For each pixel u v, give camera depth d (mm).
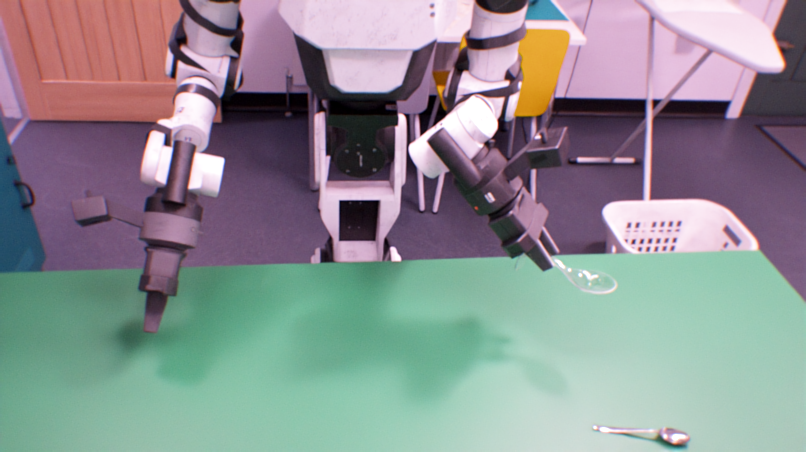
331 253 1426
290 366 1075
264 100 3452
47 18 2974
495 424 1006
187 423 978
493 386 1064
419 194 2783
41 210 2690
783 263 2668
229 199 2821
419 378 1069
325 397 1029
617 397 1060
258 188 2899
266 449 950
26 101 3194
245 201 2815
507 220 1026
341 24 1003
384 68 1082
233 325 1141
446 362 1099
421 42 1038
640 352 1141
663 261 1346
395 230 2708
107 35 3039
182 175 1009
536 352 1128
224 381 1044
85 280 1211
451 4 1023
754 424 1031
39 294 1176
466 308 1205
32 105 3209
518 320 1188
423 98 2541
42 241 2535
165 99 3239
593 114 3629
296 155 3137
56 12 2962
